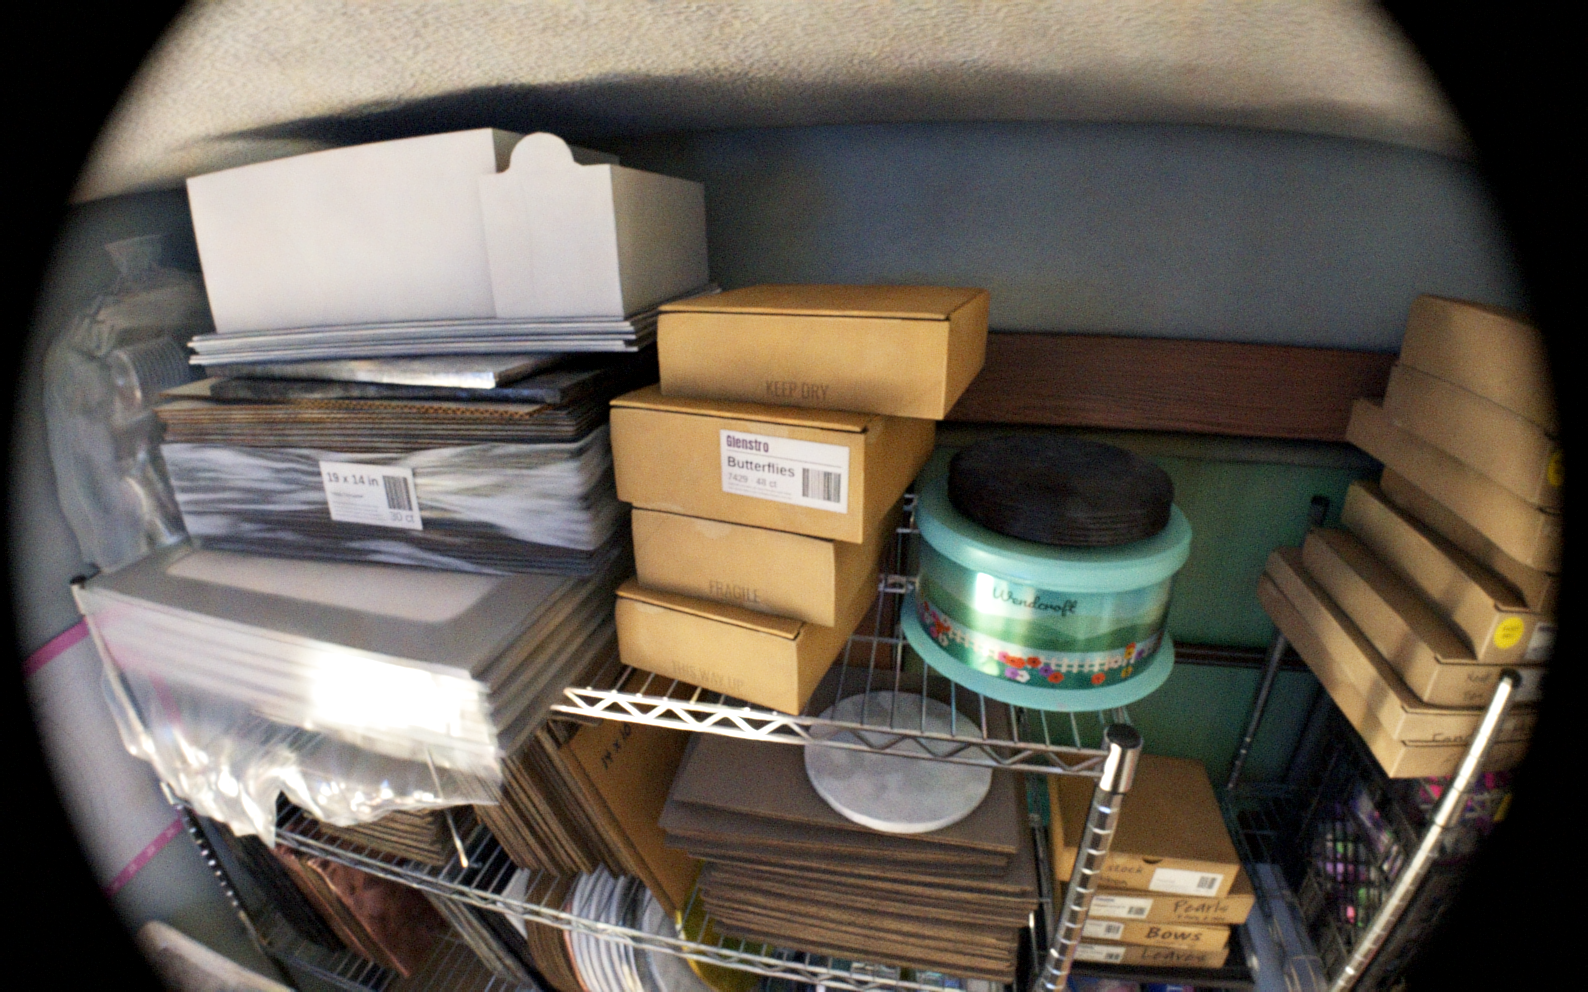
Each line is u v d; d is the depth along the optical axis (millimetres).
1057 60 503
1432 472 635
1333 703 1052
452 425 566
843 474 482
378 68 445
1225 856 812
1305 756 1119
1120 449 651
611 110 712
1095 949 900
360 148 549
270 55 367
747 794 691
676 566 587
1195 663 1057
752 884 695
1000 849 633
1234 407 891
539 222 547
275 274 603
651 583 606
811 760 716
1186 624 1094
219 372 627
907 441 575
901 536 1158
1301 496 972
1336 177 770
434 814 800
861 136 884
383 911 1016
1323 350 836
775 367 513
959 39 453
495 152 541
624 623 616
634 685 820
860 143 888
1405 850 656
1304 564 815
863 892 673
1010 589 551
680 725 599
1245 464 977
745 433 505
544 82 551
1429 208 750
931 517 609
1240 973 870
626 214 565
